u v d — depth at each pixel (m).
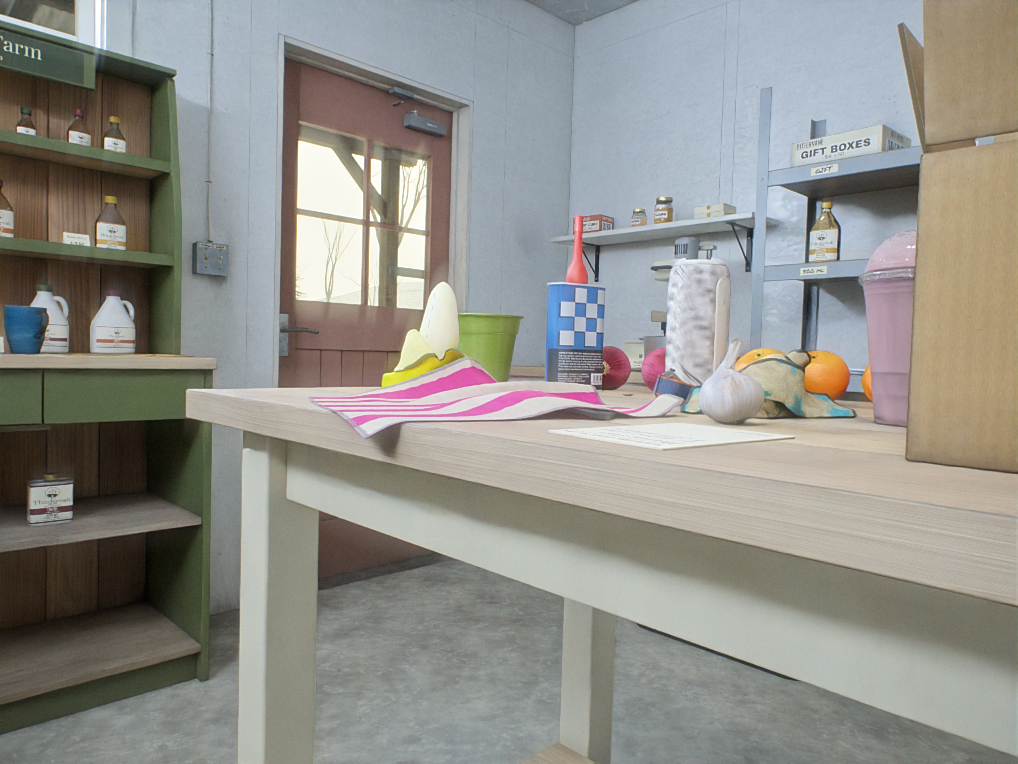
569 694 1.308
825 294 2.730
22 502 2.065
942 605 0.353
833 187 2.556
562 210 3.625
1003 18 0.369
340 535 2.941
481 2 3.190
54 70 1.938
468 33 3.147
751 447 0.460
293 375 2.763
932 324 0.405
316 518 0.879
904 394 0.642
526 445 0.457
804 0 2.782
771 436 0.516
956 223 0.396
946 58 0.390
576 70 3.618
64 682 1.753
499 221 3.328
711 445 0.461
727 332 1.010
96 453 2.192
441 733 1.755
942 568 0.288
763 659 0.421
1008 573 0.272
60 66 1.947
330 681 2.012
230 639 2.278
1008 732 0.334
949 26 0.385
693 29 3.134
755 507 0.346
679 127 3.188
